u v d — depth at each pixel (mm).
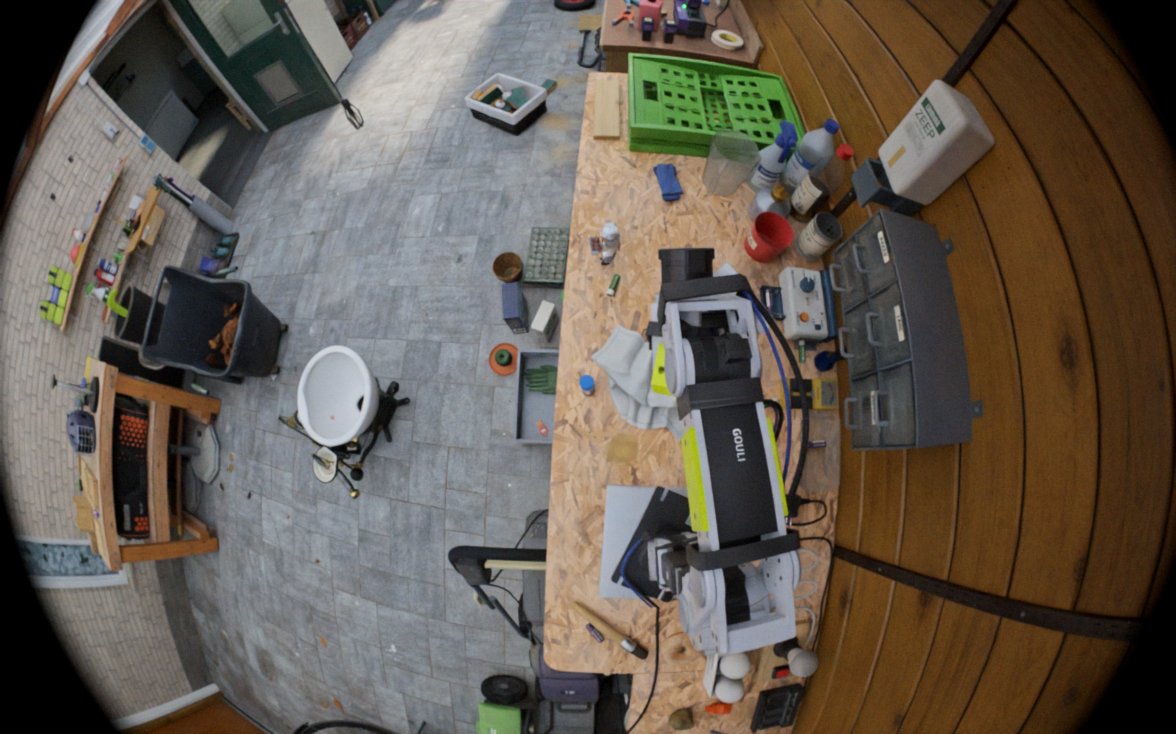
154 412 1075
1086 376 160
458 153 2043
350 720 1185
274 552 1453
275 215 1982
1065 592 109
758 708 543
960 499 356
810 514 676
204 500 1484
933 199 423
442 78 2257
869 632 463
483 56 2317
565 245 1771
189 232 1598
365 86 2295
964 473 360
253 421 1636
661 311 354
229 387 1680
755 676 574
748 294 336
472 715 1282
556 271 1751
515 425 1548
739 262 808
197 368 1174
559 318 1786
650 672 596
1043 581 154
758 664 581
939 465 418
